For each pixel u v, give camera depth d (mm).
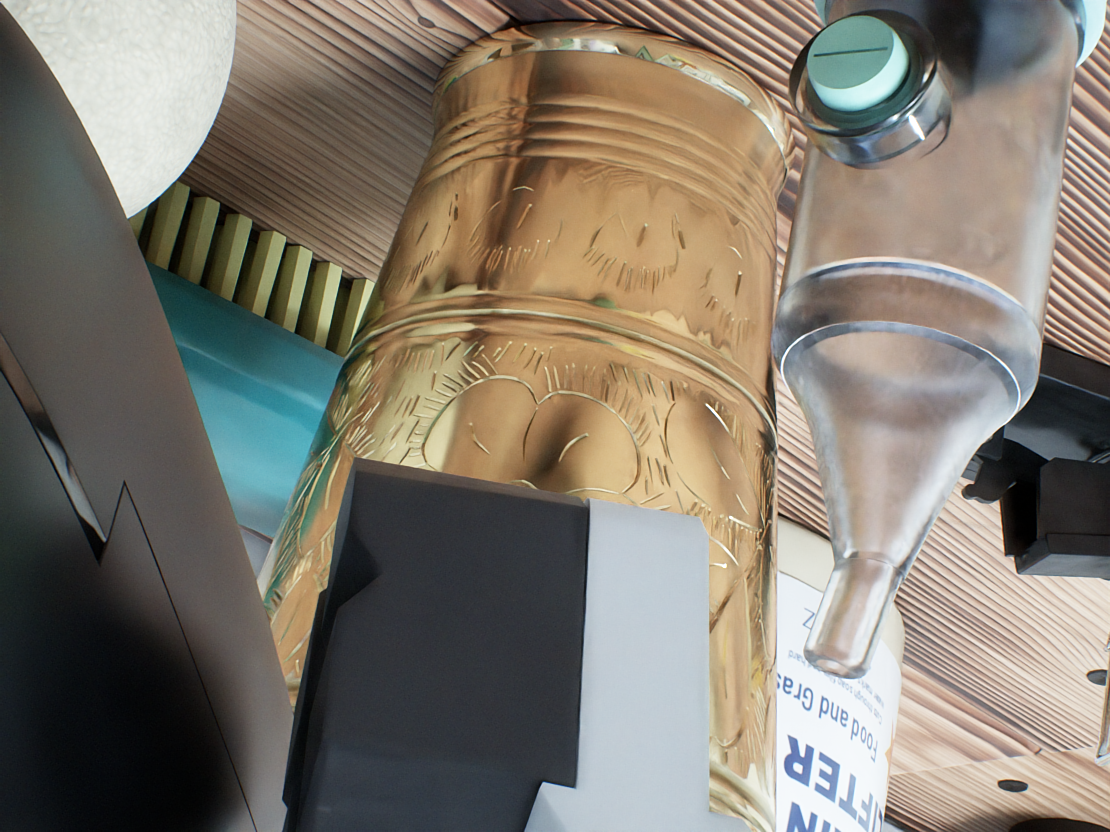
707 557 112
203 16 384
